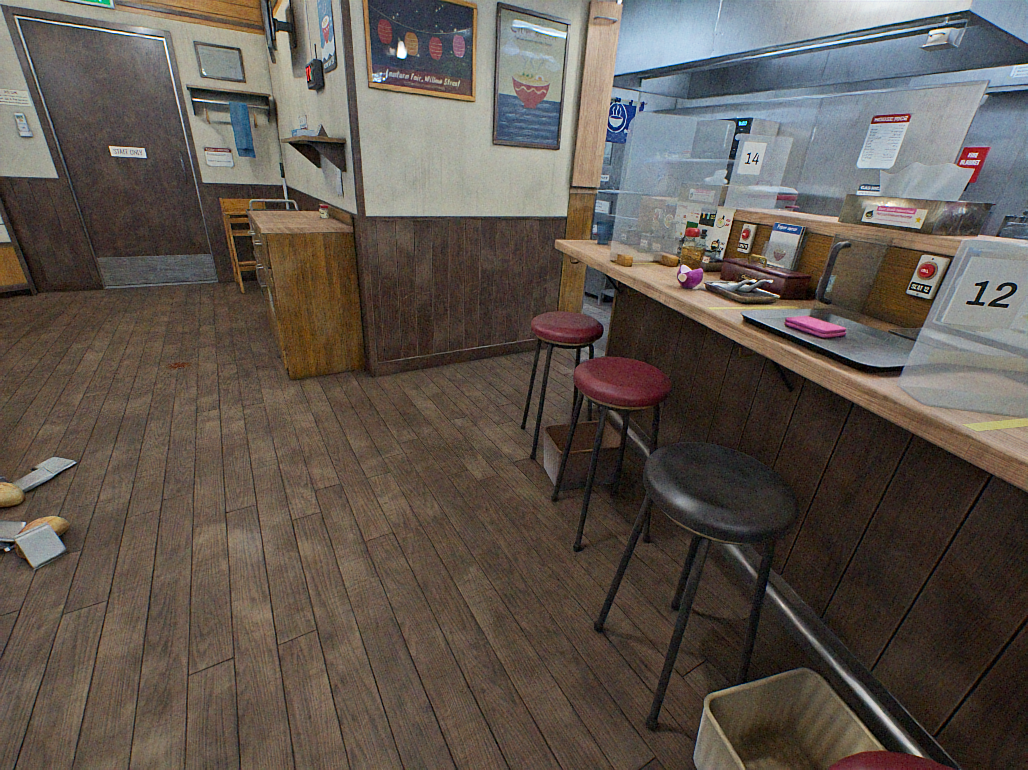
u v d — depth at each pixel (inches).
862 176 118.27
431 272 106.27
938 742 38.12
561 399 103.78
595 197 120.73
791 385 50.60
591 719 43.20
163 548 58.98
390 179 93.87
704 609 54.96
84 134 148.09
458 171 100.28
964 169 37.59
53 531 56.99
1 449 76.02
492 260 113.11
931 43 84.58
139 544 59.37
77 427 83.12
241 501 67.73
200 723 41.17
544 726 42.44
